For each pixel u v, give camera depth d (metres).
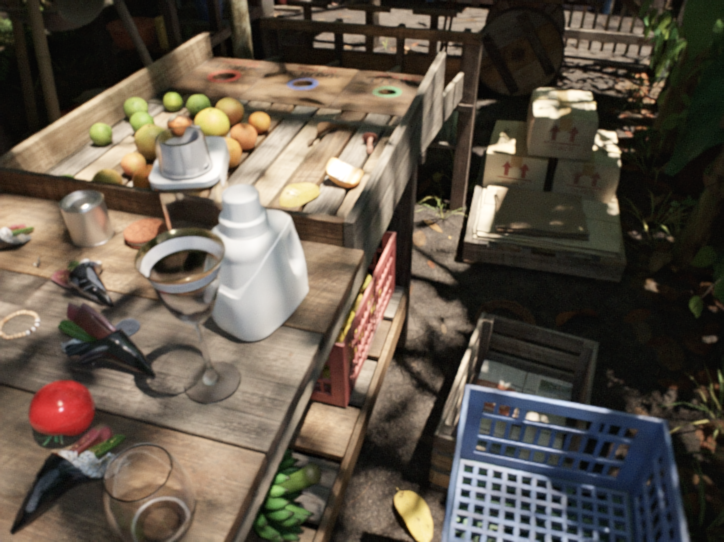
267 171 1.321
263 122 1.444
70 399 0.696
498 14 3.419
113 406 0.768
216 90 1.706
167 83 1.720
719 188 1.752
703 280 2.251
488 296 2.192
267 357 0.836
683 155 1.853
